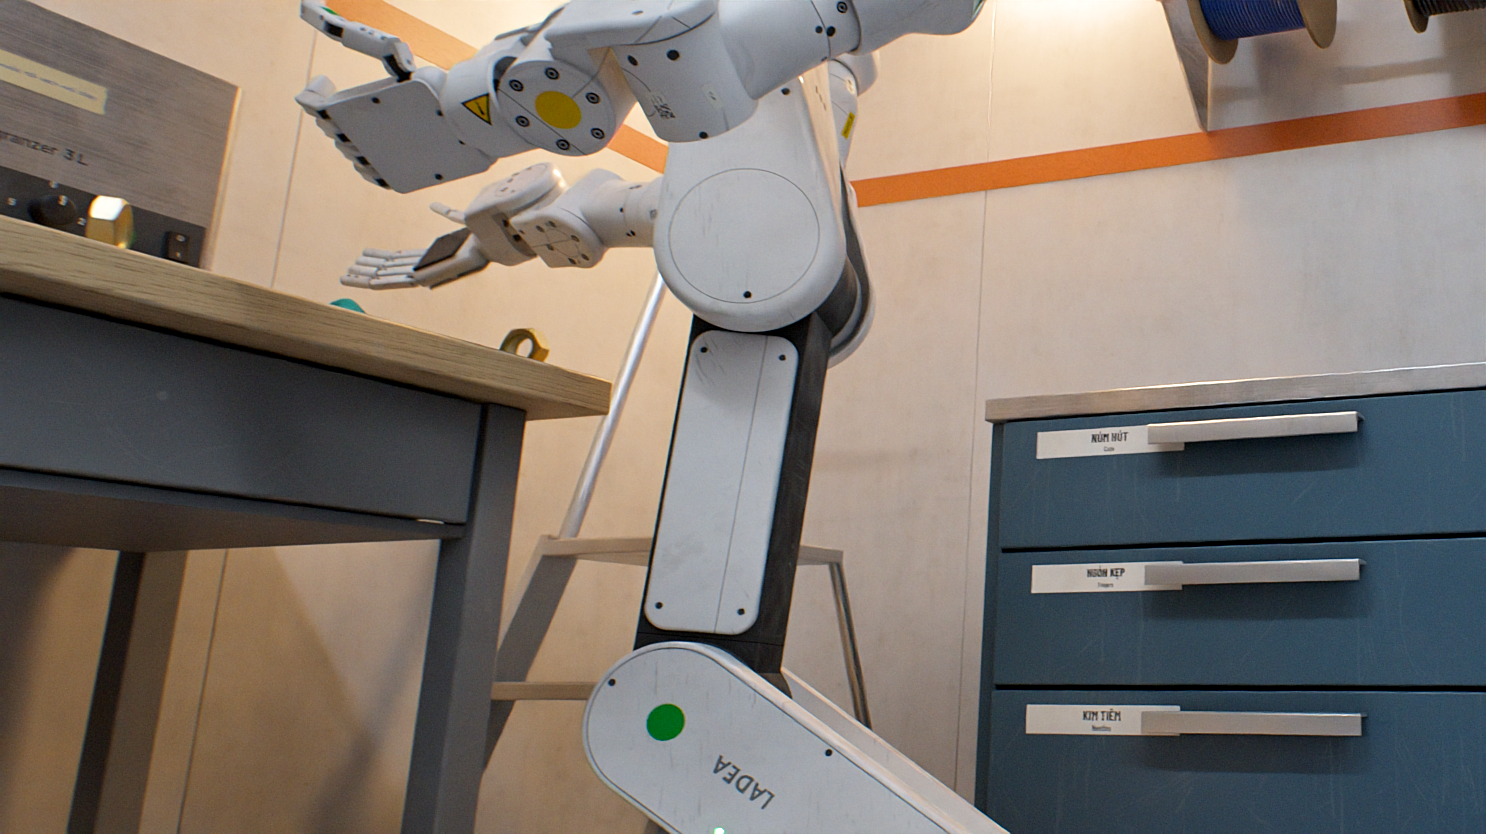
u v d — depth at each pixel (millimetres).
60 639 1406
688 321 2318
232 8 1618
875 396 2341
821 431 2363
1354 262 2096
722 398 1154
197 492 1082
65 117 1055
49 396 941
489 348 1225
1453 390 1493
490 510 1279
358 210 1754
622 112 923
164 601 1420
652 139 2264
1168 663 1528
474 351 1209
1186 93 2261
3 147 1014
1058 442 1632
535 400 1282
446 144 944
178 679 1512
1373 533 1481
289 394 1102
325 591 1679
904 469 2290
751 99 944
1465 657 1420
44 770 1385
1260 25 2026
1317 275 2112
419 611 1799
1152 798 1501
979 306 2309
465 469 1254
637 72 891
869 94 2486
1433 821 1396
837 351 1339
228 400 1056
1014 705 1581
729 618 1116
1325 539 1669
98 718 1377
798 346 1181
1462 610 1431
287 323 1050
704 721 1059
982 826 1216
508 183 1527
